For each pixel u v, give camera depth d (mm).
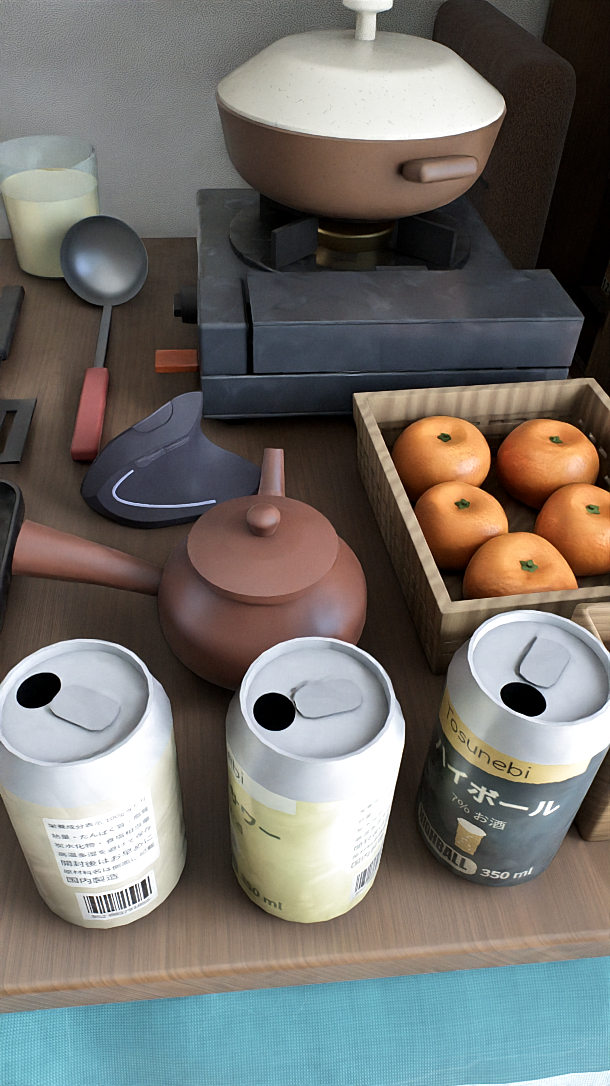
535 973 376
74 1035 359
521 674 308
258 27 1329
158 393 659
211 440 614
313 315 570
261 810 296
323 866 313
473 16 1176
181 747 419
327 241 707
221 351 576
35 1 1276
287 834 298
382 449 511
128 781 282
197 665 412
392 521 501
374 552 531
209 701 440
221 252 701
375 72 587
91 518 545
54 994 338
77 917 335
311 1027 363
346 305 582
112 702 292
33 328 729
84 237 755
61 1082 356
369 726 290
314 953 347
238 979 347
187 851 378
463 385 610
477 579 456
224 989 353
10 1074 348
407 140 579
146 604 490
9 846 377
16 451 574
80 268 765
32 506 552
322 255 701
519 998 373
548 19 1345
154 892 339
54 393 654
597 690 306
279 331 566
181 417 518
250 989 356
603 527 486
